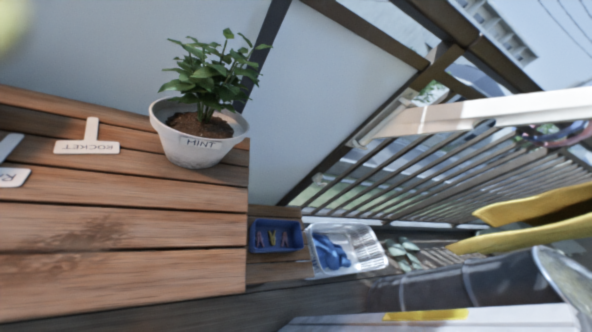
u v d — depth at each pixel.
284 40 0.337
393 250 1.270
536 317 0.278
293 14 0.308
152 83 0.368
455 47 0.372
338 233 1.217
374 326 0.451
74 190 0.224
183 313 0.668
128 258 0.197
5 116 0.256
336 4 0.298
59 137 0.266
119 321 0.597
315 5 0.295
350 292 0.970
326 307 0.871
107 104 0.391
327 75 0.401
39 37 0.291
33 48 0.301
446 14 0.312
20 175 0.212
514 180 1.024
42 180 0.218
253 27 0.316
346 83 0.422
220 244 0.244
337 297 0.925
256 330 0.712
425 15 0.313
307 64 0.377
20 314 0.147
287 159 0.619
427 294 0.767
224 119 0.328
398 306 0.828
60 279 0.168
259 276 0.522
